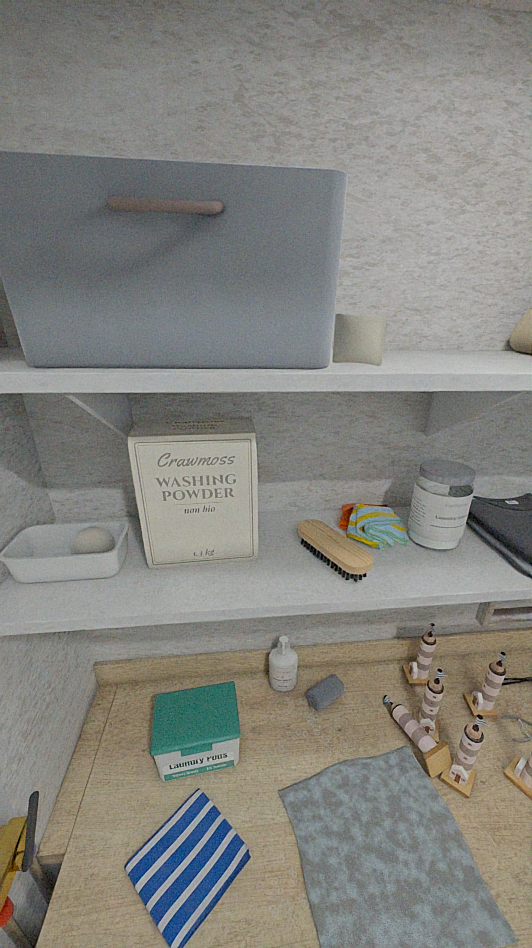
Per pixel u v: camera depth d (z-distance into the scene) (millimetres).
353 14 527
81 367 429
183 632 962
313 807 743
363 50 543
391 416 781
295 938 591
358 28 533
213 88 542
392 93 567
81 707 885
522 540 678
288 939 590
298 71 545
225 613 566
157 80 532
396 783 784
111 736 865
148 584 610
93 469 757
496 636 1076
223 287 405
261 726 892
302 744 856
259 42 528
